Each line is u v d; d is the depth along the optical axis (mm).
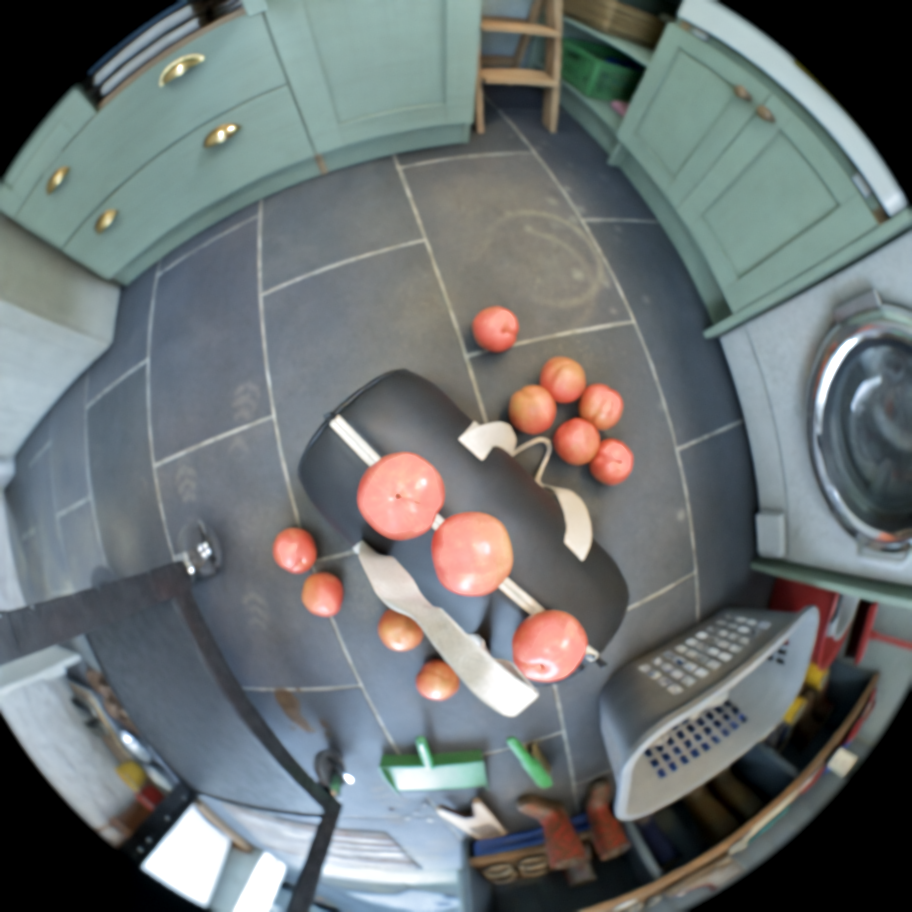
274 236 641
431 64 366
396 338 621
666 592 587
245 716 379
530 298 629
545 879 347
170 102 194
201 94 226
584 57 406
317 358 617
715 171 347
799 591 470
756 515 572
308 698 563
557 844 344
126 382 613
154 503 592
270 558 588
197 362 616
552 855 311
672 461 608
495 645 369
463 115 544
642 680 481
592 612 355
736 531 597
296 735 552
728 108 193
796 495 449
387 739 557
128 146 220
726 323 540
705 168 366
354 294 627
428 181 654
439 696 492
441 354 619
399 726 561
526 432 565
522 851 418
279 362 616
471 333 622
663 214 624
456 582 278
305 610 581
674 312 634
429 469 302
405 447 363
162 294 632
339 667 572
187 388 612
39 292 273
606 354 622
